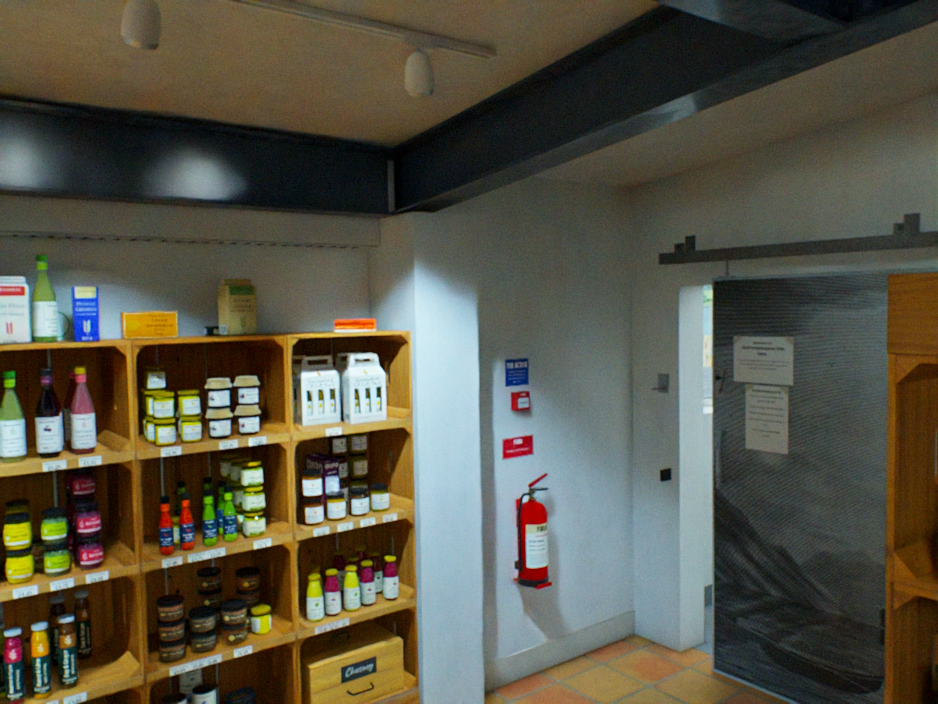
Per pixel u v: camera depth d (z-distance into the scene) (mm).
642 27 2193
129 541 2496
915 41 2510
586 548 4145
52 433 2327
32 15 1873
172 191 2665
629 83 2282
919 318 1172
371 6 1972
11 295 2305
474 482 3245
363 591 2998
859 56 2599
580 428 4089
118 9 1880
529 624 3918
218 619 2844
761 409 3616
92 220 2560
